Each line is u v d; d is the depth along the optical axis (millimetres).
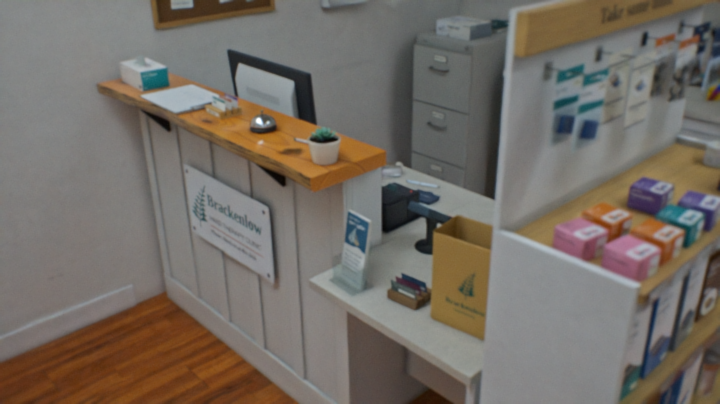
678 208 1401
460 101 3560
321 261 2200
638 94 1406
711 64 1631
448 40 3526
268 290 2525
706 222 1411
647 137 1749
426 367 2397
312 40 3457
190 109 2380
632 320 1232
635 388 1427
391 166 2663
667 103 1769
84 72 2724
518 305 1412
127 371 2776
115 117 2870
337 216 2043
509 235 1376
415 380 2561
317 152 1877
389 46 3843
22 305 2844
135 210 3068
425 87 3714
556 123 1320
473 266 1652
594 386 1328
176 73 2999
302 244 2254
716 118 2766
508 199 1380
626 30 1500
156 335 2993
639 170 1716
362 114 3862
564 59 1362
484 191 3884
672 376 1479
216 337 2972
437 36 3619
